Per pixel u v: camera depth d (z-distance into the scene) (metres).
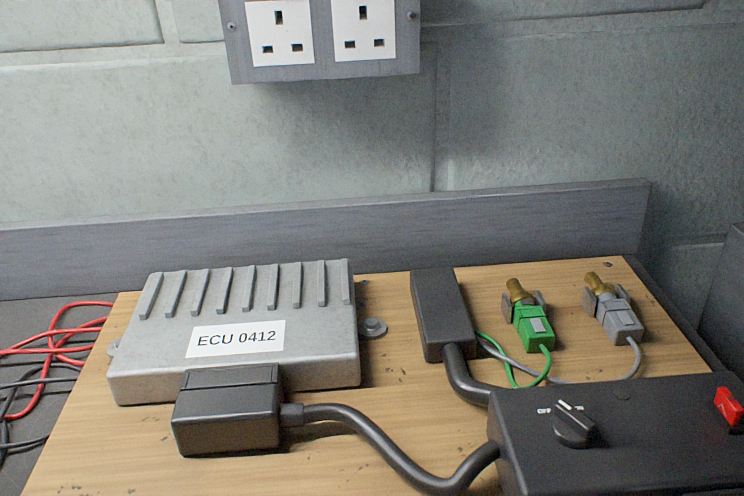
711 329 0.664
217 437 0.389
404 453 0.375
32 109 0.510
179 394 0.401
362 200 0.566
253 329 0.457
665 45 0.518
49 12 0.472
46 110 0.511
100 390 0.455
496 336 0.487
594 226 0.590
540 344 0.463
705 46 0.521
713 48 0.522
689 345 0.469
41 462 0.400
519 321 0.482
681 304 0.673
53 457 0.403
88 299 0.587
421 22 0.495
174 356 0.435
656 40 0.515
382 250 0.588
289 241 0.576
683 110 0.550
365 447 0.399
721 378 0.381
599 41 0.512
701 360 0.454
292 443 0.404
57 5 0.469
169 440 0.411
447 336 0.457
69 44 0.485
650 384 0.379
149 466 0.393
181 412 0.387
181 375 0.426
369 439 0.385
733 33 0.516
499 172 0.571
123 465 0.395
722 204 0.607
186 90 0.510
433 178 0.570
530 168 0.571
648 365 0.452
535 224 0.585
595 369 0.451
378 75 0.467
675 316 0.527
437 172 0.569
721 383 0.377
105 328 0.518
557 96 0.535
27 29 0.477
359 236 0.578
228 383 0.409
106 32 0.482
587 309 0.505
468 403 0.428
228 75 0.506
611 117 0.549
